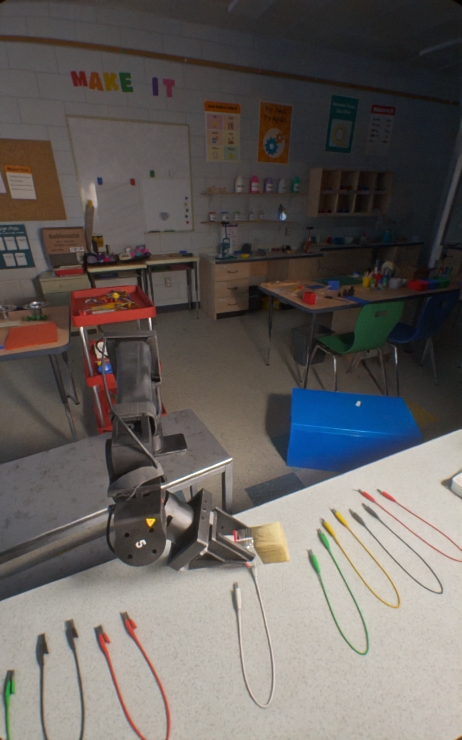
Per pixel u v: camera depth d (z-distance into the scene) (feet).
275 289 8.310
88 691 1.420
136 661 1.517
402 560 1.946
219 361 9.985
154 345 1.970
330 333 9.373
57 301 10.955
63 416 7.458
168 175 11.929
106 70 10.039
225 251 12.382
